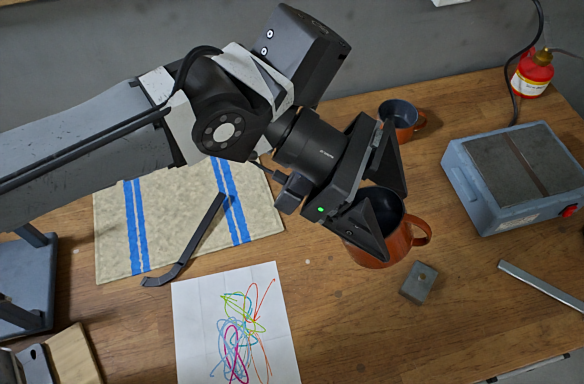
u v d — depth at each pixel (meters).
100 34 0.653
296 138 0.362
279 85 0.313
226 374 0.594
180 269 0.676
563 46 0.977
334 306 0.646
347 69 0.859
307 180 0.419
